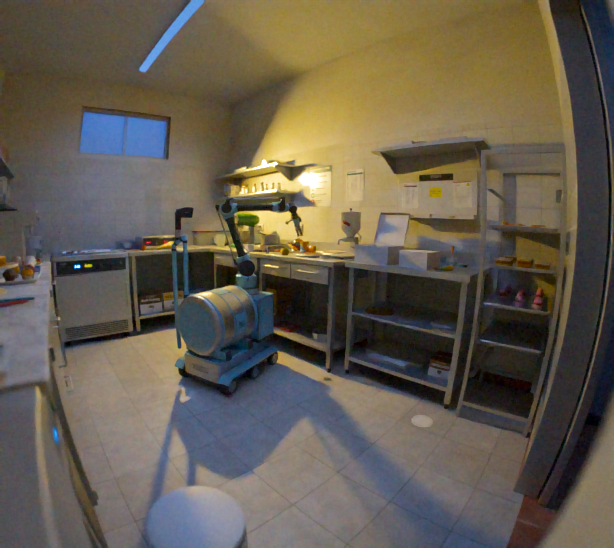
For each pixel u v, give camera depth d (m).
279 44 2.594
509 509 0.885
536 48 1.501
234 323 2.058
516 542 0.712
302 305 3.520
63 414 0.699
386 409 1.835
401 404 1.882
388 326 2.721
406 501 1.059
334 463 1.352
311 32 2.374
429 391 2.021
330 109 2.986
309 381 2.255
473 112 1.971
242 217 3.435
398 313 2.255
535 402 1.308
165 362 2.457
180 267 4.050
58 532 0.165
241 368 2.116
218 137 4.213
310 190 3.288
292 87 3.356
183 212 2.005
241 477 1.239
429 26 2.072
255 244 3.134
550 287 1.699
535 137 1.665
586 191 0.792
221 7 1.956
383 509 1.030
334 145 3.000
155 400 1.849
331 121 2.995
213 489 0.714
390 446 1.460
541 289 1.657
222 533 0.562
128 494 1.023
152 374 2.215
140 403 1.786
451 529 0.864
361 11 2.005
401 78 2.366
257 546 0.857
